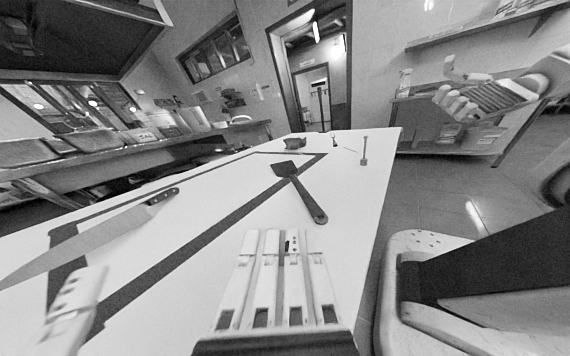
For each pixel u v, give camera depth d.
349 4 1.474
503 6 1.070
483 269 0.229
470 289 0.234
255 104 2.854
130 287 0.186
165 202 0.392
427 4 1.275
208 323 0.141
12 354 0.141
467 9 1.204
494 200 1.021
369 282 0.678
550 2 0.953
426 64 1.501
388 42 1.524
